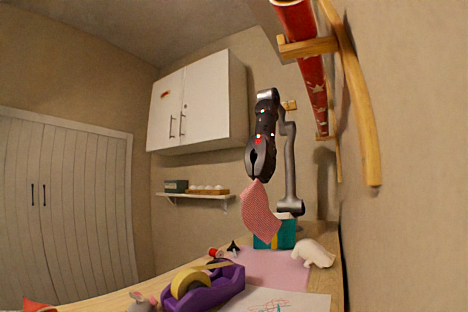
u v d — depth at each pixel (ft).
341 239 1.994
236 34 4.500
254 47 4.165
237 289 0.924
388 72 0.300
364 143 0.530
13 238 1.711
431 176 0.181
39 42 2.134
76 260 3.045
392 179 0.382
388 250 0.360
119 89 4.644
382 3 0.183
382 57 0.306
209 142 3.609
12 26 1.147
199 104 3.661
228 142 3.641
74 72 3.299
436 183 0.165
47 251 2.428
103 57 4.023
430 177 0.185
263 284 1.037
